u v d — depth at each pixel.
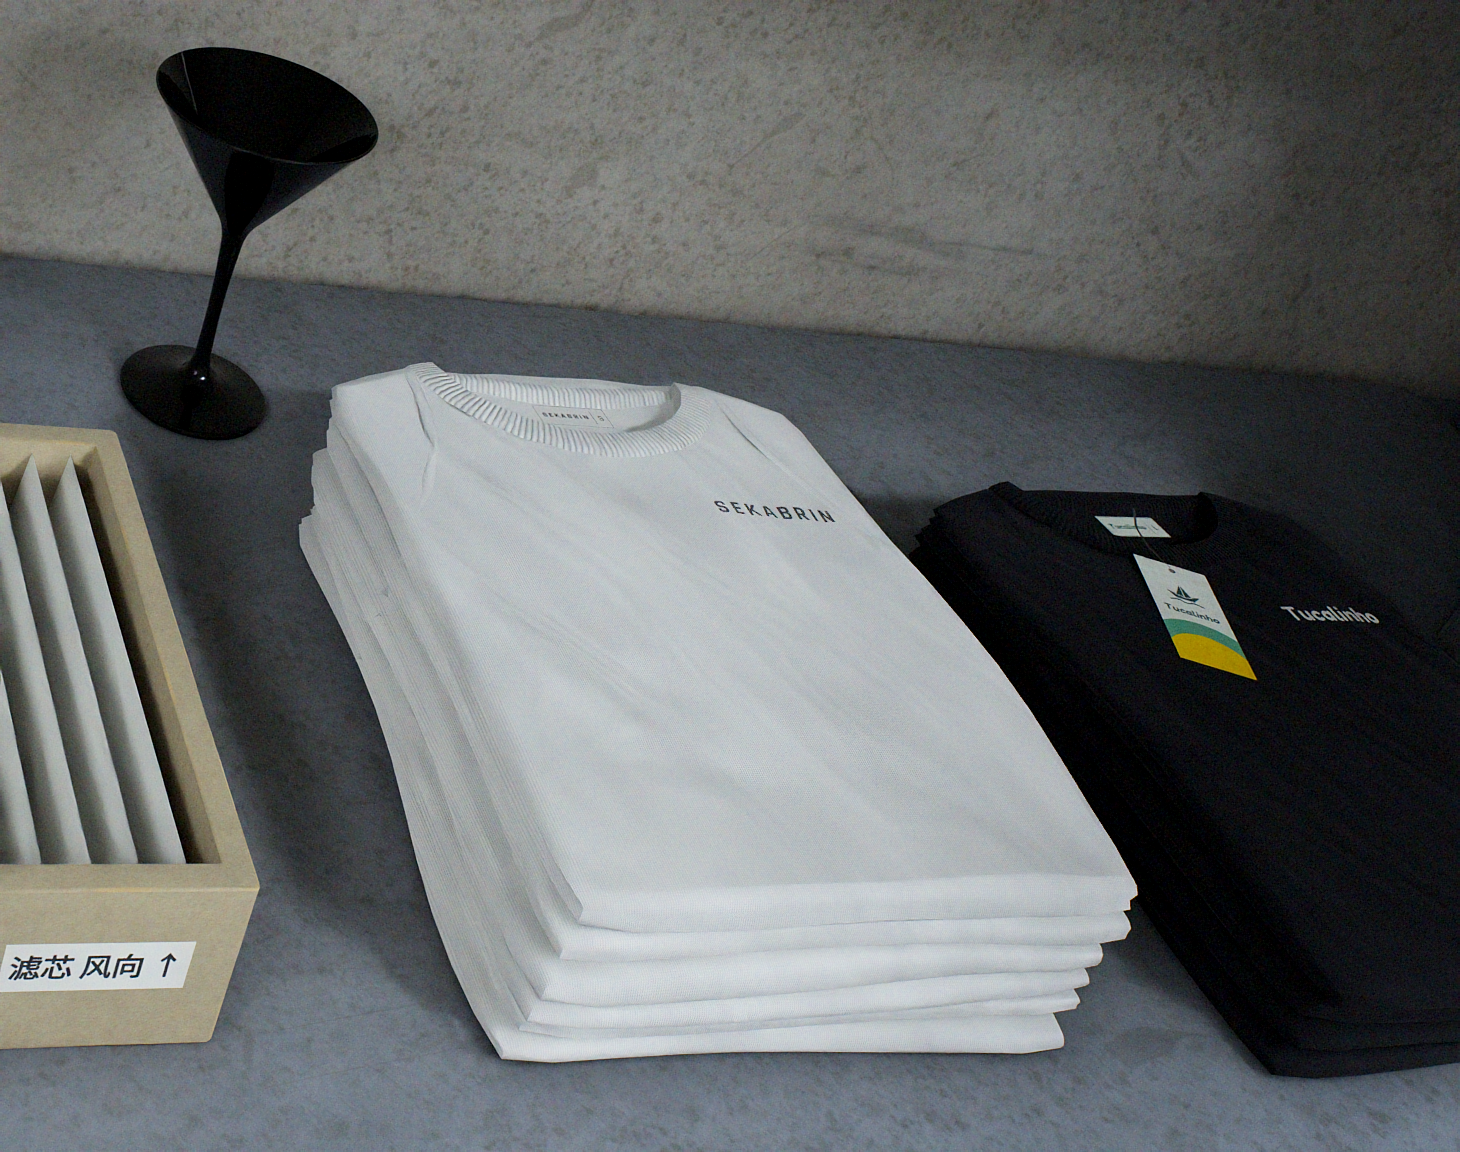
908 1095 0.811
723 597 0.898
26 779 0.785
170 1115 0.718
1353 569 1.141
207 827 0.736
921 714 0.863
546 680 0.819
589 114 1.280
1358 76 1.414
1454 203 1.499
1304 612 1.082
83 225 1.235
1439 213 1.500
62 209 1.226
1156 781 0.944
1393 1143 0.855
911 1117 0.802
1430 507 1.365
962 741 0.856
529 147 1.282
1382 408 1.481
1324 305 1.521
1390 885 0.898
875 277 1.404
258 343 1.171
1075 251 1.435
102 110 1.198
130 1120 0.713
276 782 0.872
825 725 0.841
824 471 1.017
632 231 1.334
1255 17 1.366
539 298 1.344
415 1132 0.738
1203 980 0.905
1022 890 0.791
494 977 0.785
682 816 0.772
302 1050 0.756
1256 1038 0.875
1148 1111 0.836
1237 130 1.413
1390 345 1.560
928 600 0.941
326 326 1.206
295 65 1.078
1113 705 0.969
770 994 0.778
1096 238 1.433
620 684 0.829
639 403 1.041
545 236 1.320
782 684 0.858
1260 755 0.956
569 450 0.972
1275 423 1.415
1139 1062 0.859
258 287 1.225
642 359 1.268
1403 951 0.864
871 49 1.306
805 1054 0.816
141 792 0.770
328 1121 0.733
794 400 1.272
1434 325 1.560
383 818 0.870
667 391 1.054
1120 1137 0.820
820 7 1.280
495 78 1.251
